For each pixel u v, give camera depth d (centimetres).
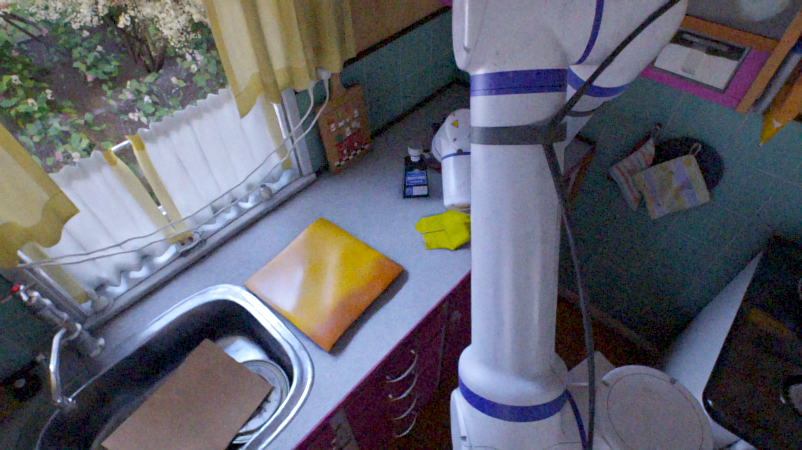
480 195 56.6
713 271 140.6
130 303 109.4
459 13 52.6
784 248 114.3
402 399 132.0
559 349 184.8
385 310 107.2
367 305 105.9
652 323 172.0
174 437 97.6
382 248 119.3
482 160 55.1
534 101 50.6
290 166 134.8
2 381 97.1
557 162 51.4
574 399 66.2
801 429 86.6
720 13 78.4
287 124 120.5
